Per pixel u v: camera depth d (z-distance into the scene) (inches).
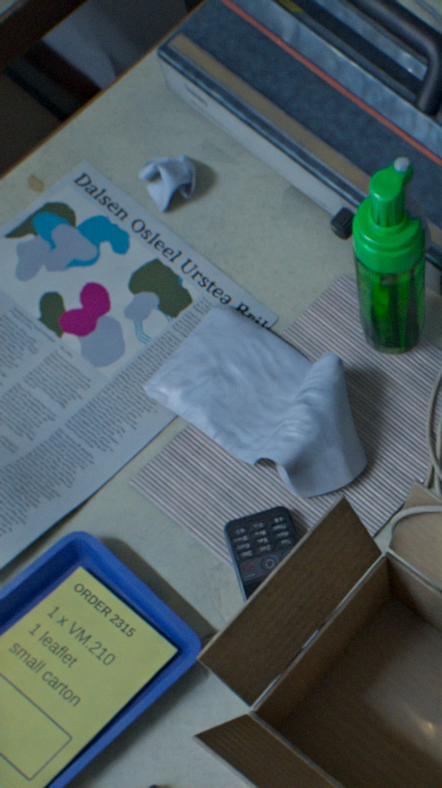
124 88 35.39
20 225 33.66
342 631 27.63
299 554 24.33
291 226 33.97
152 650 29.18
